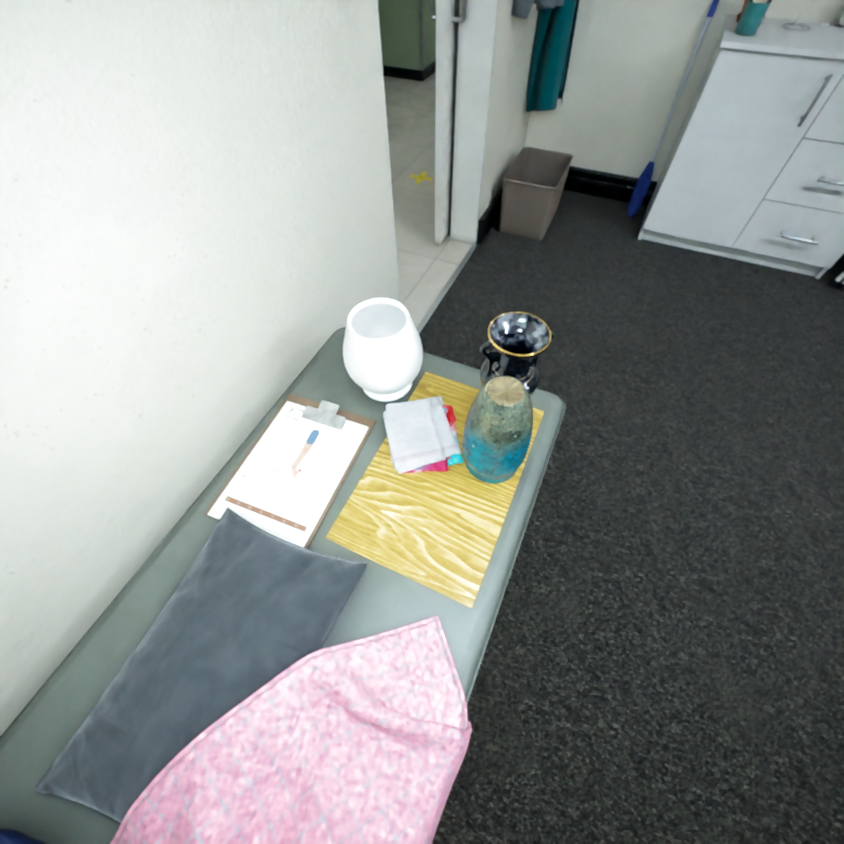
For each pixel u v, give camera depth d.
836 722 1.090
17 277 0.525
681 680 1.148
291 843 0.546
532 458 0.882
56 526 0.680
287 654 0.632
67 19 0.486
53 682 0.669
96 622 0.731
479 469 0.803
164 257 0.692
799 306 1.996
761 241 2.075
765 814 0.993
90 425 0.675
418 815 0.570
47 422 0.614
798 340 1.869
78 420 0.654
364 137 1.077
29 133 0.489
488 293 2.093
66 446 0.651
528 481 0.853
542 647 1.200
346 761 0.595
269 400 1.087
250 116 0.750
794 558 1.329
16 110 0.473
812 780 1.026
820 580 1.290
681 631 1.217
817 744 1.065
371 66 1.007
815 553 1.336
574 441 1.591
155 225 0.661
